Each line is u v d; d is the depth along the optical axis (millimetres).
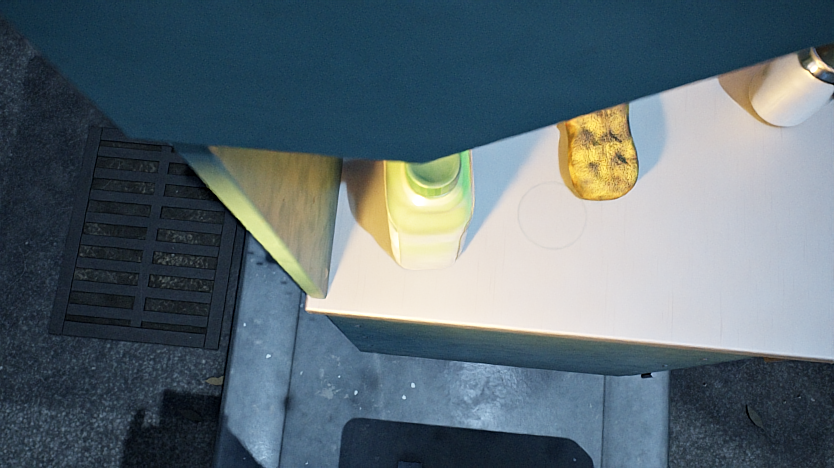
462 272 731
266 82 207
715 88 775
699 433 1594
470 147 242
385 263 733
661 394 1467
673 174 754
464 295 726
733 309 723
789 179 753
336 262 733
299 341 1489
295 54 188
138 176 1717
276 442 1445
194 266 1673
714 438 1592
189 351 1632
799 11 148
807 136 763
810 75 664
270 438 1447
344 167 755
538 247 737
